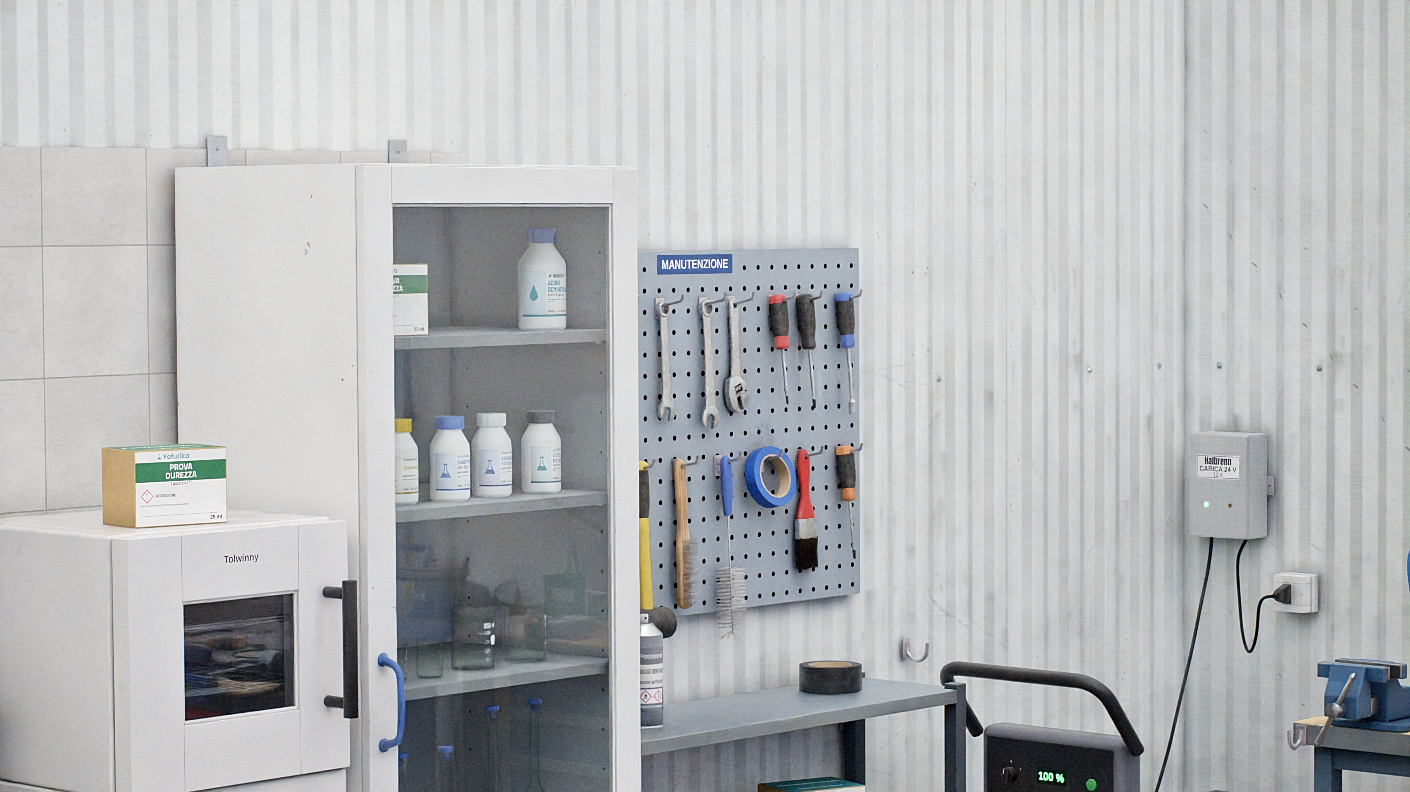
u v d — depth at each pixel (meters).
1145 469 7.356
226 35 5.482
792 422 6.481
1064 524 7.155
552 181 5.383
